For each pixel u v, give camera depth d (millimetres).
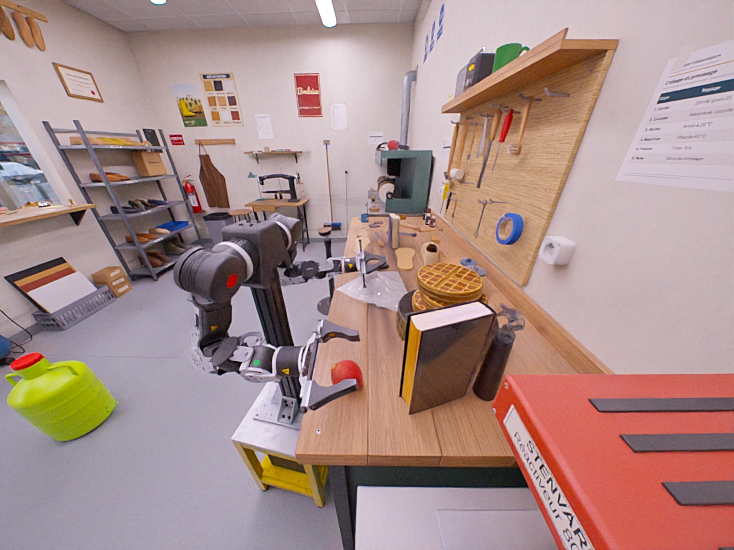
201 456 1173
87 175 2374
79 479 1082
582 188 578
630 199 470
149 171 2829
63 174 2178
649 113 434
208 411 1383
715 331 350
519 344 657
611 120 505
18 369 1055
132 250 2851
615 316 500
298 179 3304
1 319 1794
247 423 874
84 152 2344
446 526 368
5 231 1815
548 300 691
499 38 939
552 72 640
